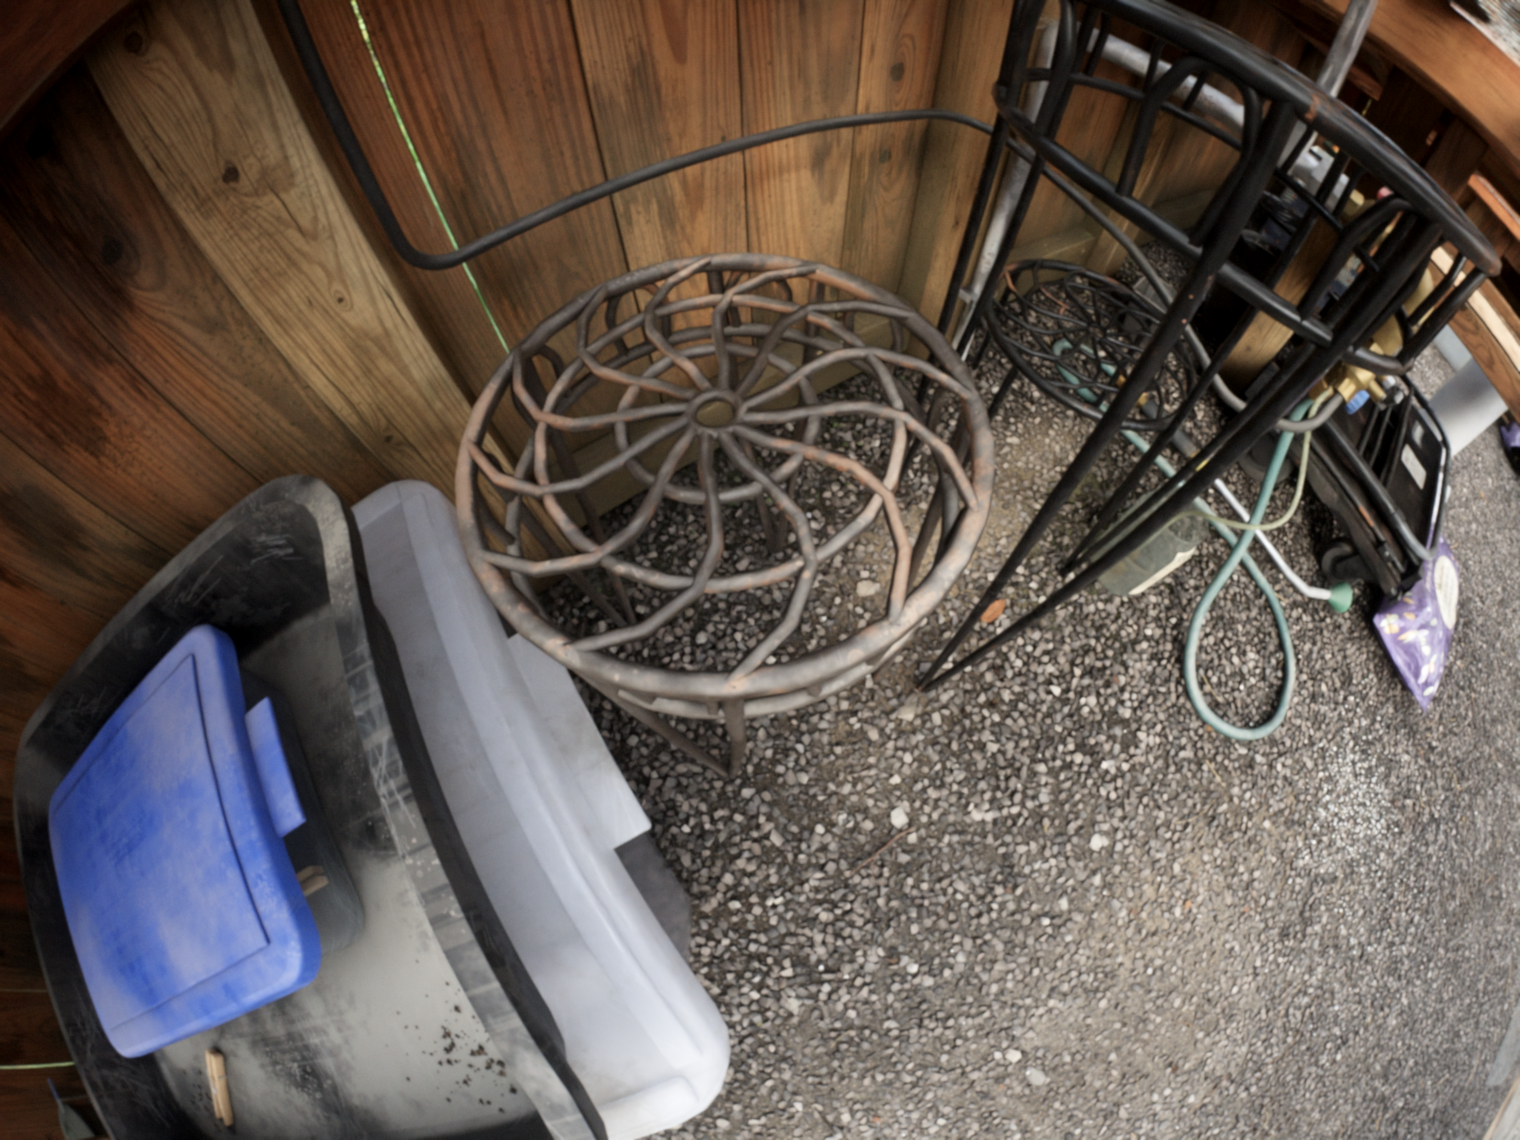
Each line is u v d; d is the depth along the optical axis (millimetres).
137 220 148
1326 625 631
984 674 628
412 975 204
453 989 204
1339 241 91
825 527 710
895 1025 458
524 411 278
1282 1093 311
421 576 300
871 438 765
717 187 452
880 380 244
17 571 179
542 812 252
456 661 284
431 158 281
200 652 197
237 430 322
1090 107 582
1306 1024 359
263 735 194
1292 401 146
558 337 494
